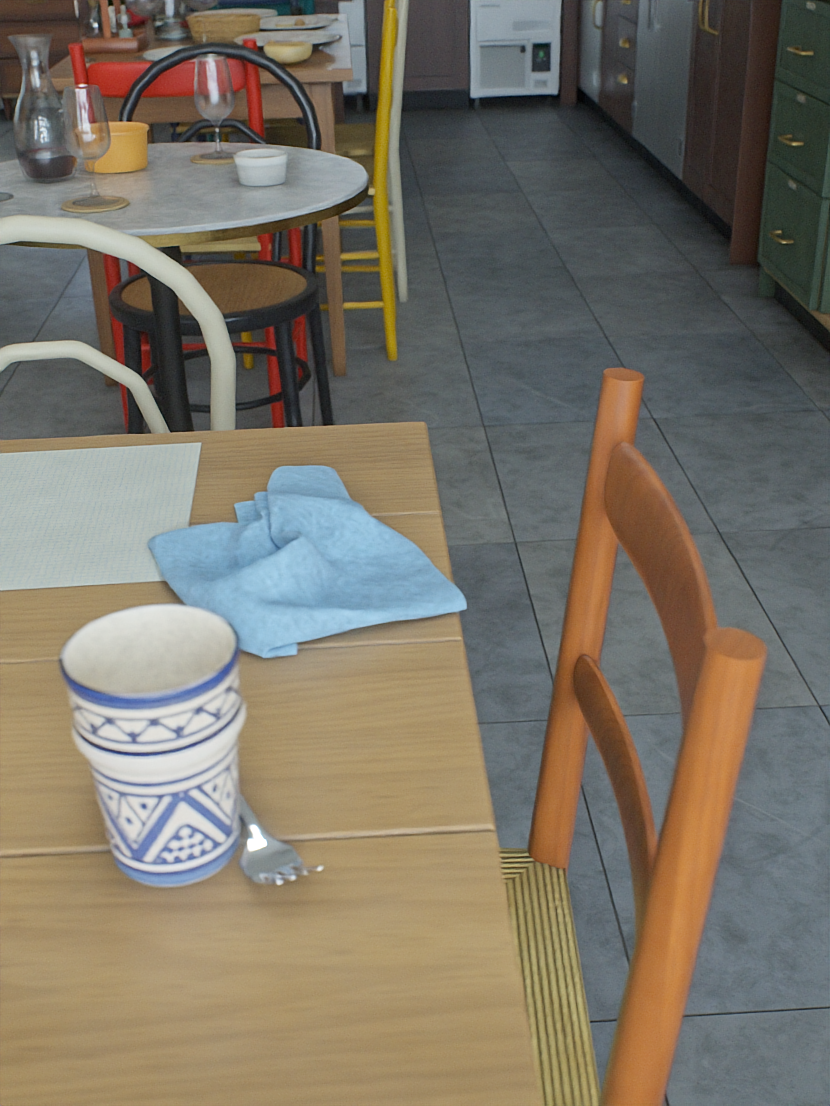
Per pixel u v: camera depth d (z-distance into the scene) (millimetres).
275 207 1853
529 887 1056
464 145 6137
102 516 986
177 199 1913
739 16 4103
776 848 1780
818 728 2019
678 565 767
